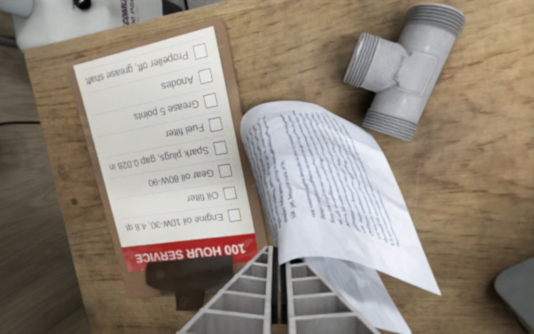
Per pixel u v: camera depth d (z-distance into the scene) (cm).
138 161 28.2
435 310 25.0
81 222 31.2
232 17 24.5
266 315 8.0
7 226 78.0
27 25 72.0
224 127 25.9
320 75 23.8
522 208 22.4
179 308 27.8
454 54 21.7
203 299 27.5
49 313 86.5
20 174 82.6
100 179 29.5
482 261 23.6
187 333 7.4
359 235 12.4
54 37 71.5
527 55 20.8
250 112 22.7
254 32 24.4
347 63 23.3
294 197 12.7
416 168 23.5
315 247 10.8
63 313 90.8
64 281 92.2
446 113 22.4
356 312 8.0
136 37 26.6
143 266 30.0
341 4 22.7
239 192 26.6
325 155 16.3
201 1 113.8
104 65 27.2
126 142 28.1
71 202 31.1
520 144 21.7
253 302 8.9
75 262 32.3
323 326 7.9
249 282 9.8
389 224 14.4
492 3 20.7
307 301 8.8
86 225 31.1
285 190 13.3
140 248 29.8
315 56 23.7
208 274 27.6
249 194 26.5
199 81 25.6
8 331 75.6
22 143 84.0
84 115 28.7
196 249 28.5
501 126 21.8
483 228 23.2
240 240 27.3
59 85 29.0
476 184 22.8
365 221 13.4
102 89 27.7
